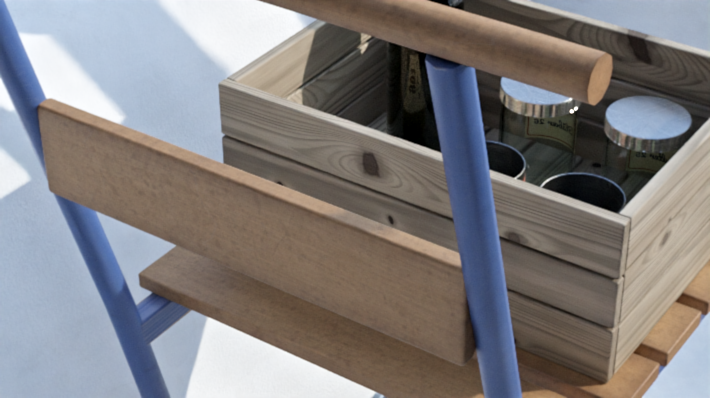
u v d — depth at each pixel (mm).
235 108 1329
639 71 1412
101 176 1116
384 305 1002
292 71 1402
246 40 1689
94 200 1136
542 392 1220
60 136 1122
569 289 1201
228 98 1329
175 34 1631
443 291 963
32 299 1477
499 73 776
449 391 1222
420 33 792
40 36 1490
